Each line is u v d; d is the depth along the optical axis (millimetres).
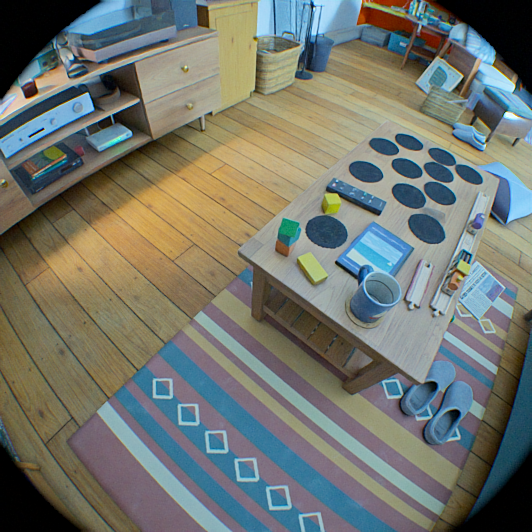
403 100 2224
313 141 1733
